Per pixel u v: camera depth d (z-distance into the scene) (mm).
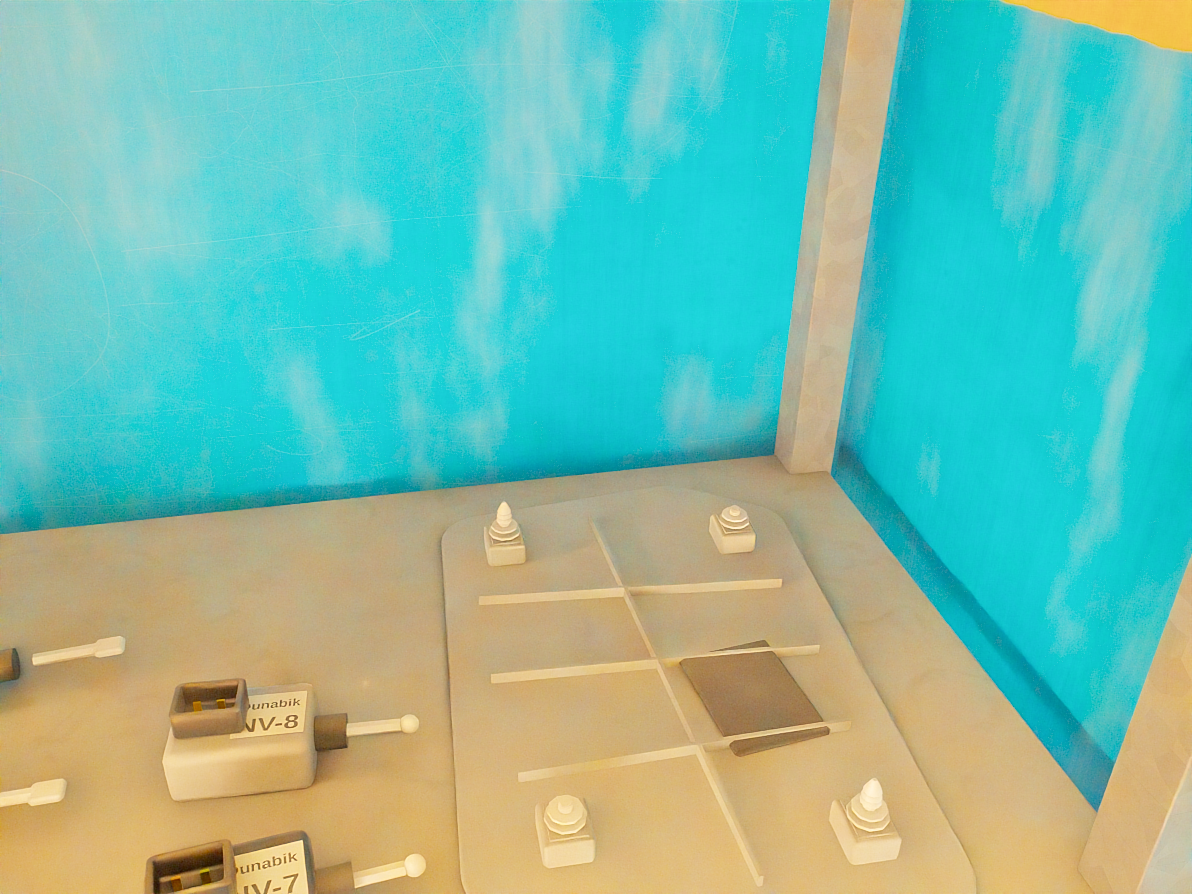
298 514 678
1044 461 556
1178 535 470
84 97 568
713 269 698
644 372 725
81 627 583
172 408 663
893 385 705
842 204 640
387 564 636
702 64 631
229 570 628
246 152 599
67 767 499
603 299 691
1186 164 446
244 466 694
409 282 657
